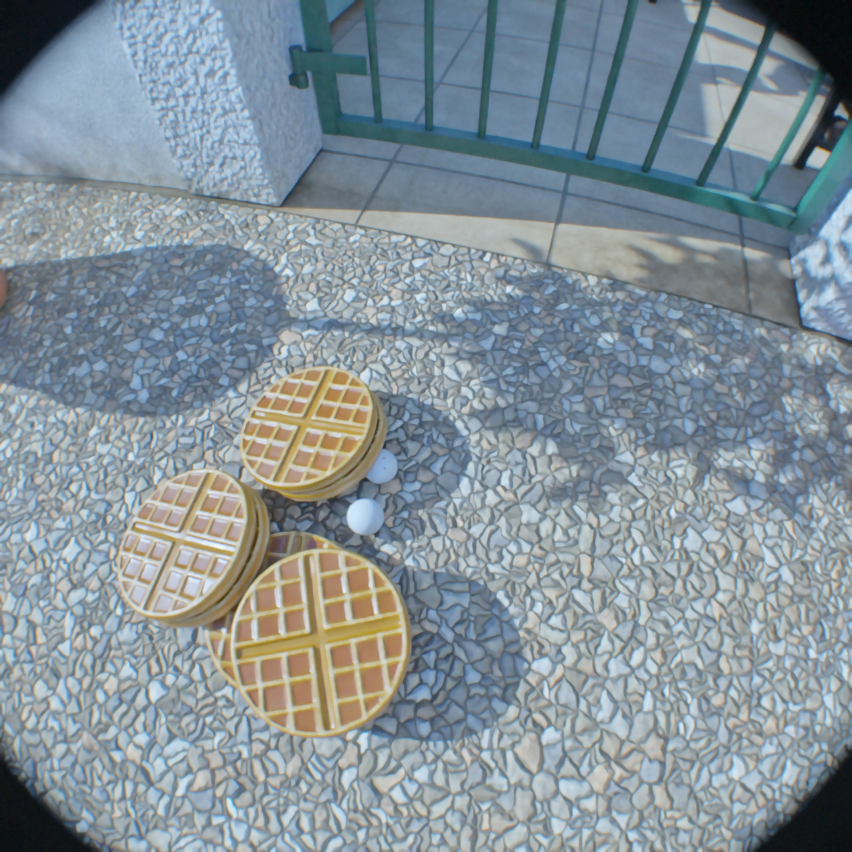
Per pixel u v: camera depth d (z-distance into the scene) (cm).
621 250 76.7
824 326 67.8
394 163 87.9
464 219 80.1
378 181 85.3
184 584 46.0
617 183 73.5
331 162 88.4
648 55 112.5
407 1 128.6
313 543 51.3
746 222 80.7
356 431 54.2
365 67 67.6
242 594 46.8
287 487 51.8
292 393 59.3
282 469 53.6
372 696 41.0
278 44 66.4
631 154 89.7
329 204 82.4
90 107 72.5
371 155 89.3
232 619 47.6
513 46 112.5
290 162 80.9
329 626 43.8
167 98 66.9
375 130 77.9
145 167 82.9
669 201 82.9
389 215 80.8
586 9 127.3
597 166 72.1
